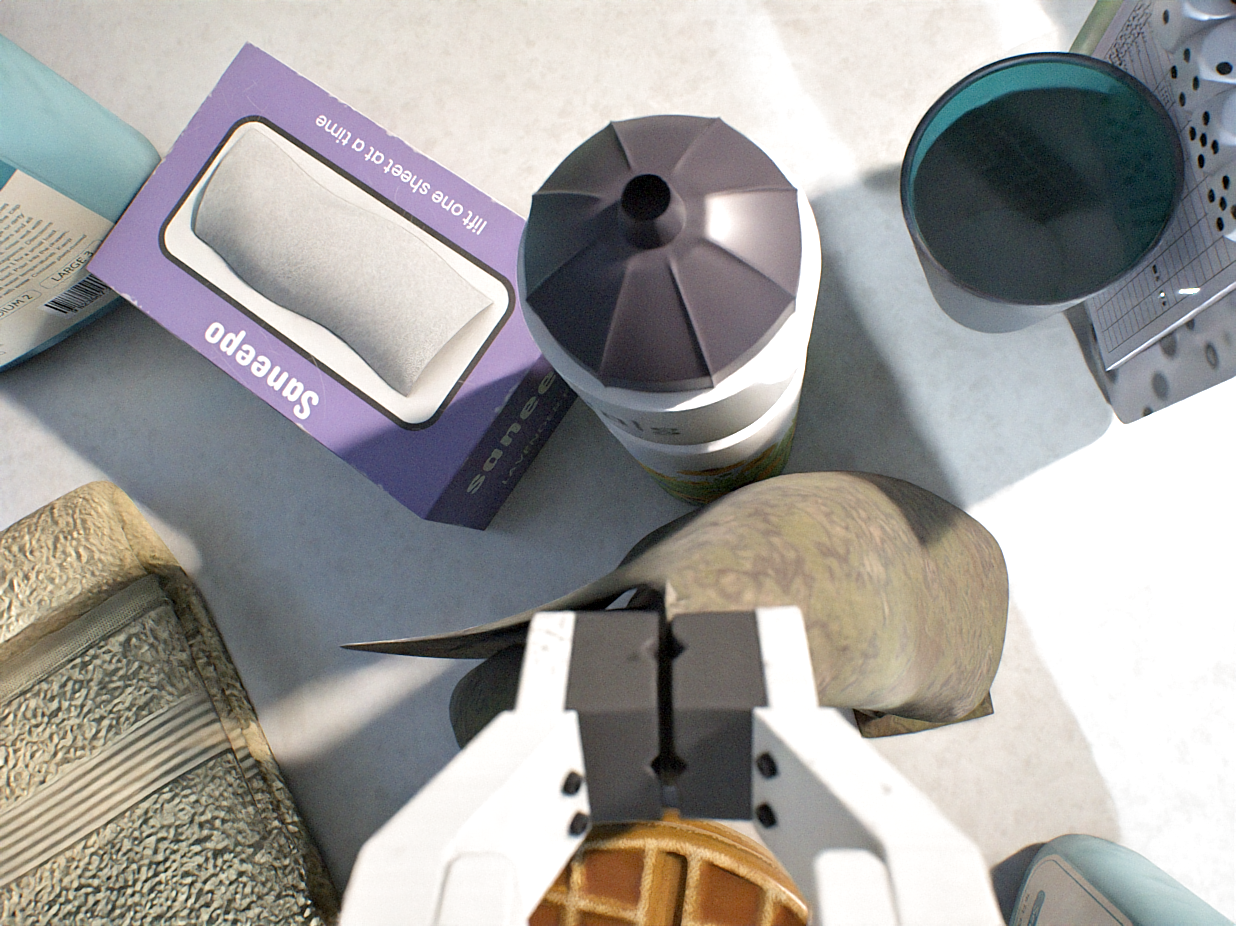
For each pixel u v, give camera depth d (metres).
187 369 0.418
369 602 0.392
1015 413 0.363
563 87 0.408
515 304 0.324
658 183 0.170
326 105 0.345
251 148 0.342
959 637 0.250
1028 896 0.321
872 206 0.381
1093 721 0.345
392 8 0.425
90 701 0.364
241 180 0.336
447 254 0.330
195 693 0.359
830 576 0.159
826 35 0.393
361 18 0.427
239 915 0.344
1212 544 0.347
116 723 0.361
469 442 0.321
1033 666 0.351
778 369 0.192
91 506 0.375
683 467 0.264
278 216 0.332
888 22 0.390
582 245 0.173
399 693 0.385
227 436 0.411
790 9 0.397
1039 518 0.357
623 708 0.096
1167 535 0.349
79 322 0.410
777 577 0.142
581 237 0.174
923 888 0.076
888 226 0.379
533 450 0.380
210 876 0.348
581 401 0.389
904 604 0.195
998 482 0.361
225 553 0.404
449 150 0.412
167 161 0.352
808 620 0.147
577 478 0.385
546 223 0.182
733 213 0.171
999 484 0.360
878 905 0.075
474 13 0.419
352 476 0.400
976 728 0.351
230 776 0.352
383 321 0.321
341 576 0.395
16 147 0.324
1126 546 0.351
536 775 0.092
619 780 0.102
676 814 0.349
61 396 0.426
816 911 0.077
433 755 0.380
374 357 0.326
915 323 0.373
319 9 0.431
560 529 0.384
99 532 0.373
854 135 0.386
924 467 0.365
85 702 0.364
